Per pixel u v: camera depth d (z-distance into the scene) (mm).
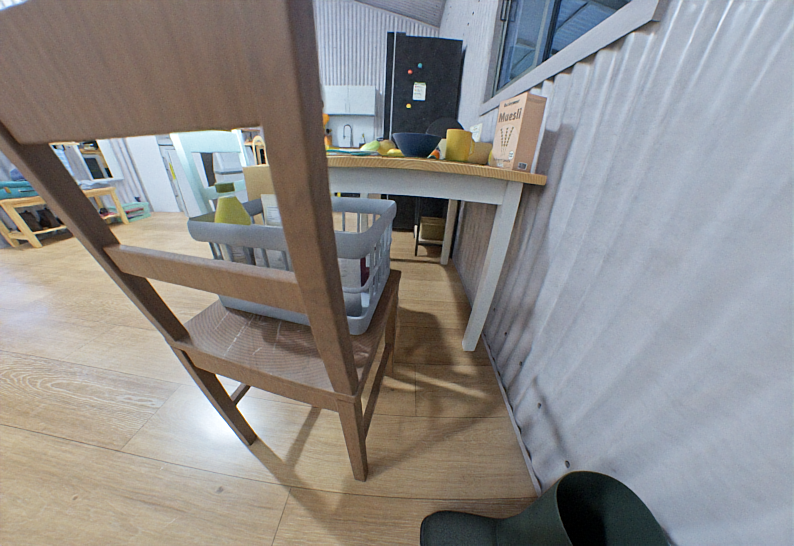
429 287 1417
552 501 252
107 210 2277
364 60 3608
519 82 732
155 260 224
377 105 3979
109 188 2046
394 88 1697
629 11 317
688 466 231
